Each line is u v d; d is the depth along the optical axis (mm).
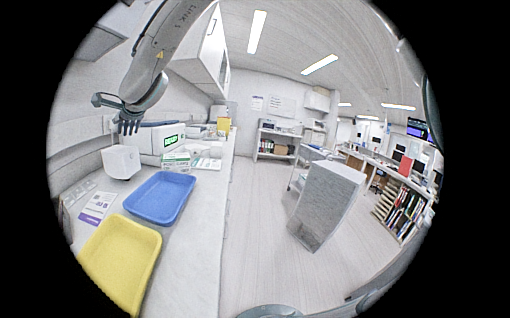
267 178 2478
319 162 984
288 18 793
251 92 3180
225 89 2025
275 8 658
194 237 187
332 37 840
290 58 1904
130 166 259
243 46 1738
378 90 1408
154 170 395
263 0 549
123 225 134
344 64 1346
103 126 260
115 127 336
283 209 1566
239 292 491
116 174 231
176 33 89
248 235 1099
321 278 530
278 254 874
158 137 387
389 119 2426
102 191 182
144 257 103
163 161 365
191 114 1346
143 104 140
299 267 704
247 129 3489
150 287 59
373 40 391
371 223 1027
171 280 89
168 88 807
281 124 3434
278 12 722
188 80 1082
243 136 3542
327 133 2983
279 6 608
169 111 924
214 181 409
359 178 687
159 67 119
